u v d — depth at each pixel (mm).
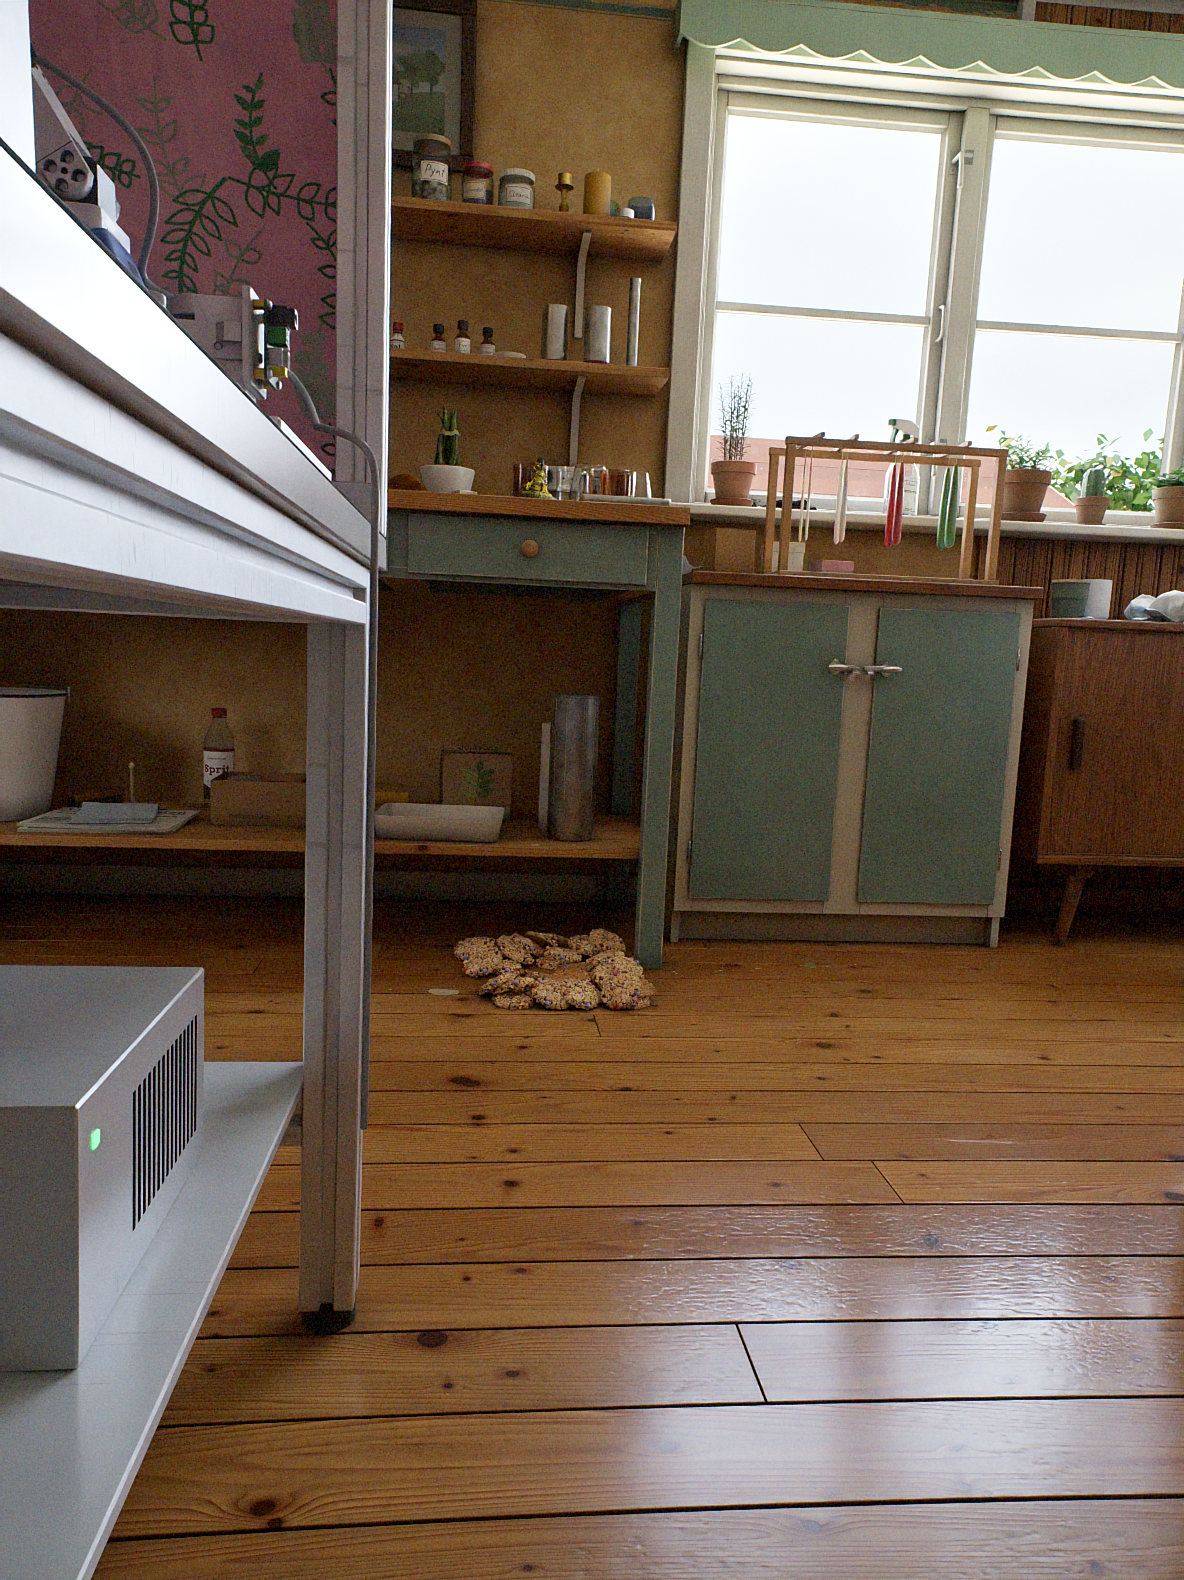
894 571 2826
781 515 2387
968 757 2473
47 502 272
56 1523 504
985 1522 849
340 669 969
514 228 2495
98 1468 537
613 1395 968
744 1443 918
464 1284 1123
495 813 2439
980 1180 1402
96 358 275
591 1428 926
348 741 967
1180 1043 1965
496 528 2109
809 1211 1302
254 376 635
